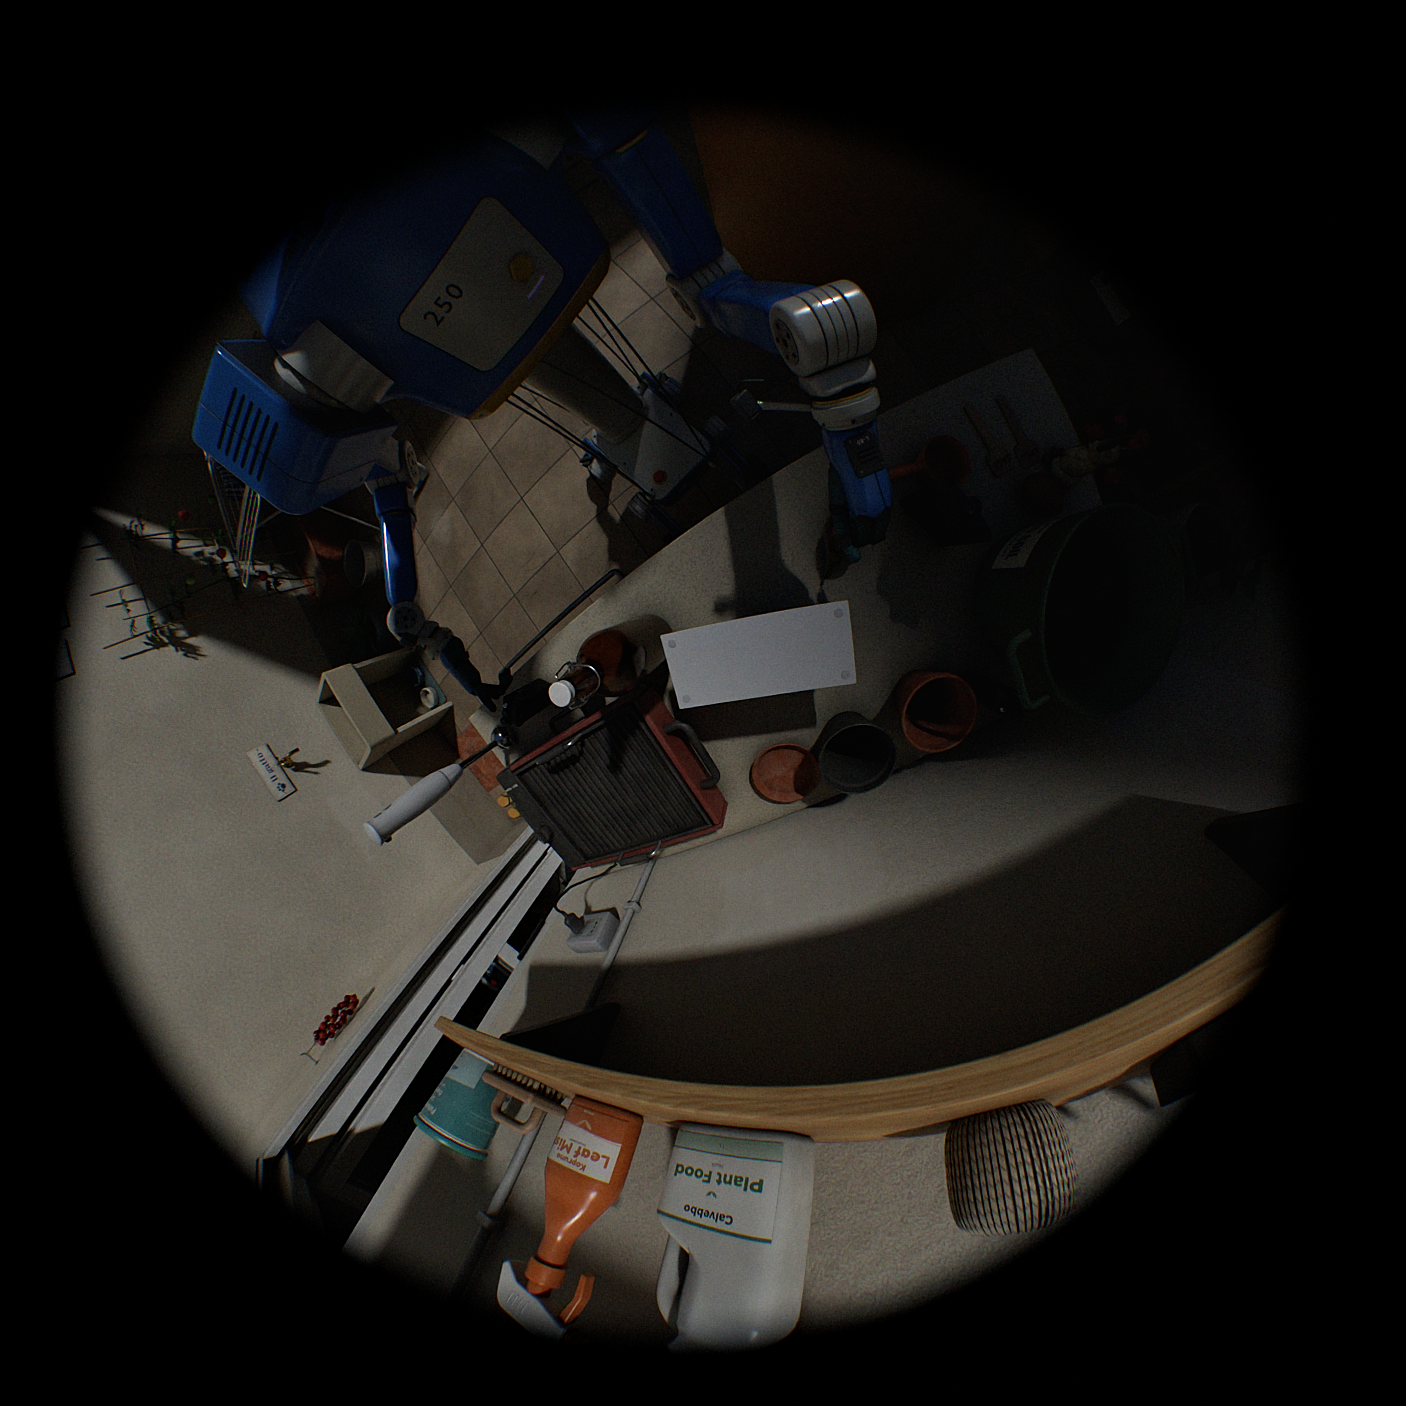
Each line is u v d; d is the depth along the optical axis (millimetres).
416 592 500
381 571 1495
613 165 103
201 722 807
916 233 323
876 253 423
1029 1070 77
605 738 590
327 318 111
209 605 899
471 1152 212
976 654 465
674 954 527
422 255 112
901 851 445
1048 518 341
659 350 947
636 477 914
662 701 610
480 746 2012
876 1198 119
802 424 987
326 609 1562
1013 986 206
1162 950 120
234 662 1004
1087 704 293
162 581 655
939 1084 99
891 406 873
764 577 506
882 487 267
